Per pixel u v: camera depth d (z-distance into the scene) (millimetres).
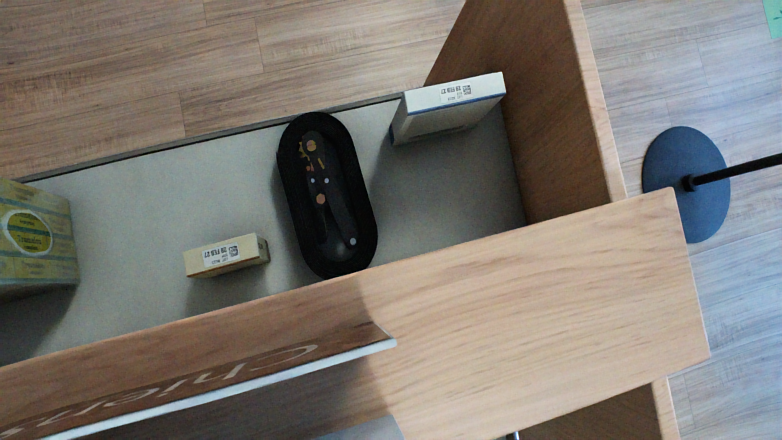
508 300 349
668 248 369
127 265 577
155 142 1674
